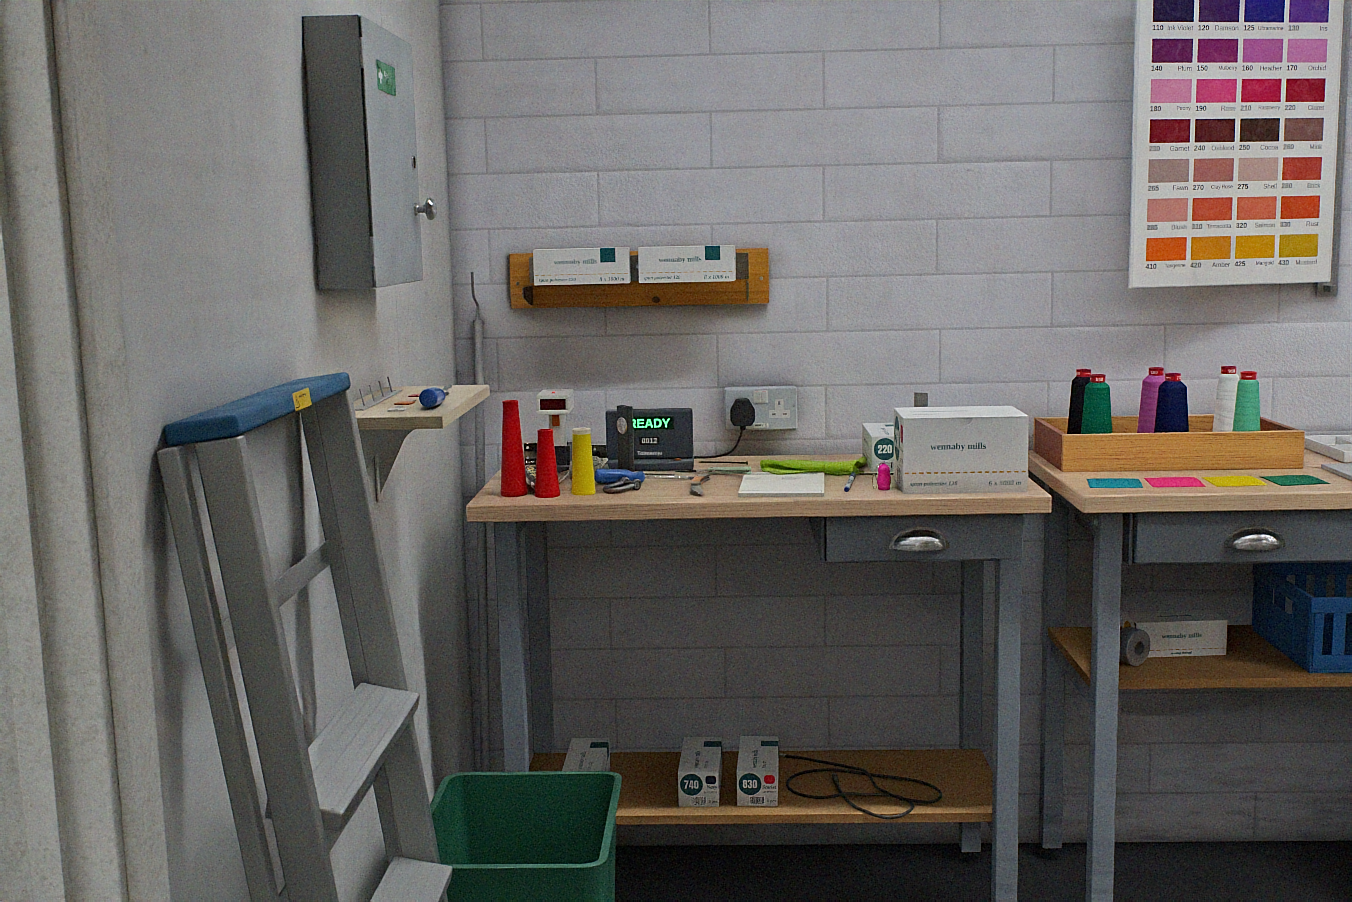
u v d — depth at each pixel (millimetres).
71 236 1185
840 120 2775
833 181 2793
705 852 2982
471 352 2869
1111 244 2794
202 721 1462
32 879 1246
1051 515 2800
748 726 2971
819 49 2757
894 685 2947
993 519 2413
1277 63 2677
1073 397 2739
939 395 2851
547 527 2919
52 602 1221
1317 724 2931
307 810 1423
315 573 1745
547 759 2855
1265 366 2822
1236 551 2403
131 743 1256
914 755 2832
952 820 2554
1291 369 2821
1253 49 2664
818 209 2803
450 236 2832
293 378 1789
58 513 1209
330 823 1447
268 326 1695
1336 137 2721
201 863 1453
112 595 1231
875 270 2818
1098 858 2507
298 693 1787
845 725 2963
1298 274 2749
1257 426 2623
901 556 2428
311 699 1842
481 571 2835
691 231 2818
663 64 2769
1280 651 2640
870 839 3000
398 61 2054
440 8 2766
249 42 1644
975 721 2854
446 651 2721
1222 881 2800
